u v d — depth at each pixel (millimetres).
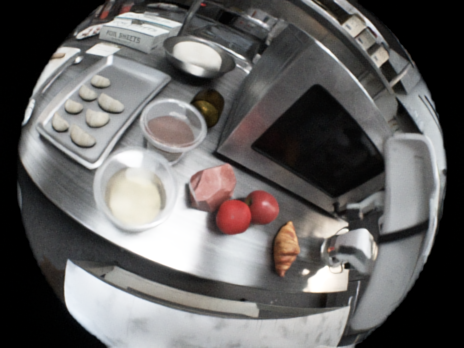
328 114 277
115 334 157
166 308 253
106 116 288
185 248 282
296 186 424
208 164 386
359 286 1035
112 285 231
